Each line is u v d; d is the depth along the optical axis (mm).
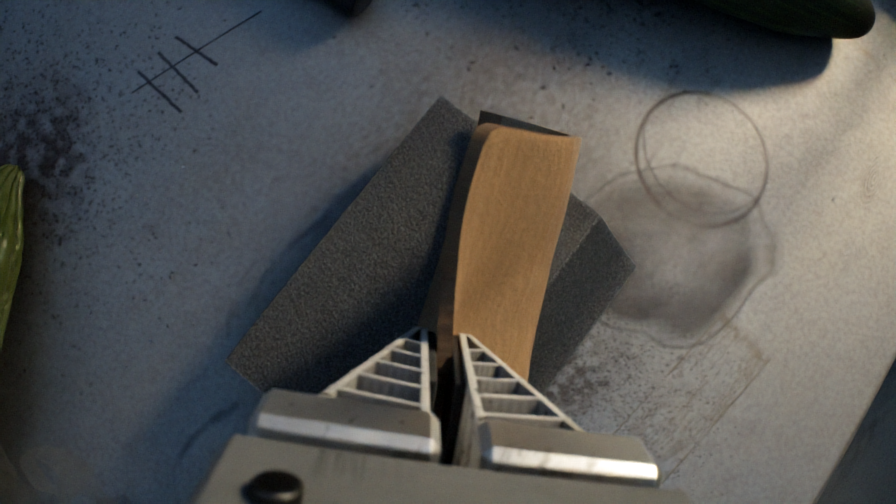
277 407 97
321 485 78
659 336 241
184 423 231
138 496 226
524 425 104
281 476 75
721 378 239
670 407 237
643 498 86
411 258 216
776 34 262
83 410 231
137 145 247
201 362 235
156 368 234
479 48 257
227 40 255
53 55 252
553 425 119
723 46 260
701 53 259
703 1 246
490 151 144
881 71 261
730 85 258
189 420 231
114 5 256
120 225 242
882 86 260
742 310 243
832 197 252
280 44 255
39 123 246
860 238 249
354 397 117
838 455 236
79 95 249
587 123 253
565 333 231
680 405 237
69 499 225
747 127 255
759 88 258
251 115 250
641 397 237
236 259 241
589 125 253
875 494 1067
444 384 153
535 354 224
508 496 82
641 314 242
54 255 239
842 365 241
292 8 257
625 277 241
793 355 241
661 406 237
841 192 252
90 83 250
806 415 238
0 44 252
